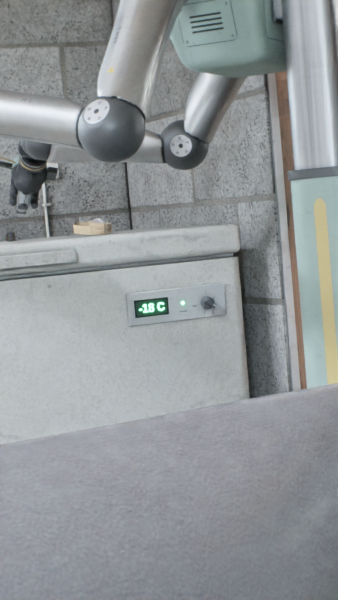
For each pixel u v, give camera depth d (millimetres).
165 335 2623
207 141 2502
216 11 2108
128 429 967
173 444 958
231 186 2867
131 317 2589
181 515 894
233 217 2876
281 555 926
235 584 885
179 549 873
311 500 976
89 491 882
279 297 2713
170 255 2620
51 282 2523
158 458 937
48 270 2523
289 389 2720
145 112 1894
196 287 2644
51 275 2541
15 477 875
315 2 2079
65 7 3363
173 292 2624
